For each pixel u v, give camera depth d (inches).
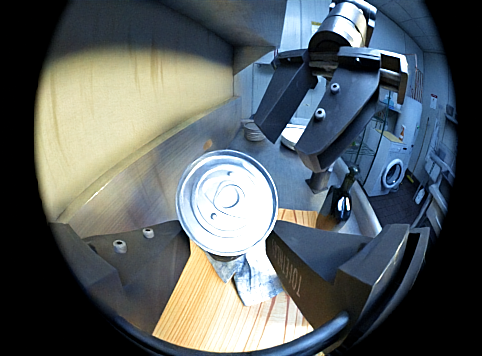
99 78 4.79
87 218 2.63
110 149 6.60
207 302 5.90
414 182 35.47
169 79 13.26
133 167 7.71
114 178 5.76
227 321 4.47
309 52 4.18
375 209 39.61
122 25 5.34
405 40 24.95
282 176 22.58
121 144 7.79
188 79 17.02
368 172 50.91
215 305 5.76
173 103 14.66
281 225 2.84
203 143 19.88
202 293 6.61
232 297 6.67
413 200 26.22
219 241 2.16
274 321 4.37
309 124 2.69
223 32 21.40
